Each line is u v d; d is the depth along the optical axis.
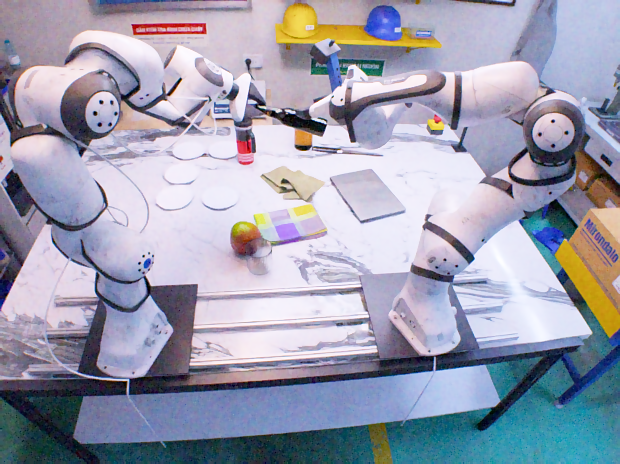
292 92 2.567
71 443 1.354
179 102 0.940
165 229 1.381
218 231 1.386
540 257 1.361
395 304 1.106
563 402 1.775
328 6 2.211
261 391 1.627
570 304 1.208
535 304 1.205
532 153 0.680
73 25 2.119
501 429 1.748
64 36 2.154
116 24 2.150
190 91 0.926
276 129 1.930
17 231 1.975
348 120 0.830
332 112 0.844
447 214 0.869
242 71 2.435
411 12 2.270
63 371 0.957
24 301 1.122
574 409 1.816
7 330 1.045
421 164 1.761
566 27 2.383
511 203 0.762
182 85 0.932
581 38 2.440
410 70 2.530
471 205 0.814
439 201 0.925
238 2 2.099
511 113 0.721
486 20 2.330
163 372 0.966
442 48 2.441
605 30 2.405
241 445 1.665
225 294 1.164
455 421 1.776
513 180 0.747
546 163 0.701
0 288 2.013
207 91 0.932
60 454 1.571
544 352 1.100
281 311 1.152
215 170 1.655
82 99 0.565
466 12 2.289
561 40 2.445
